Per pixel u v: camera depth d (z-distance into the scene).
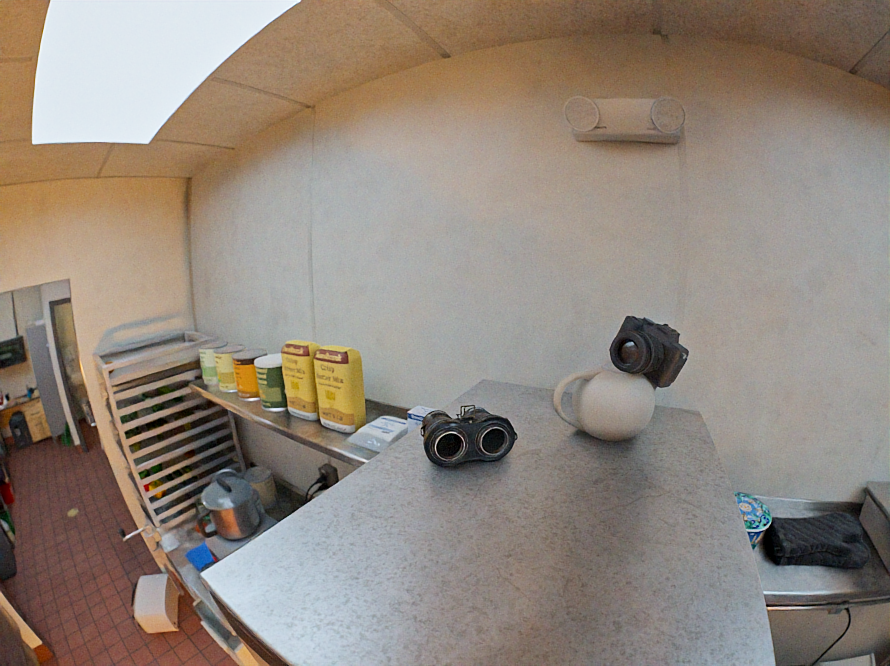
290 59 0.723
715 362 0.694
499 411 0.728
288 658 0.204
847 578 0.321
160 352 1.313
